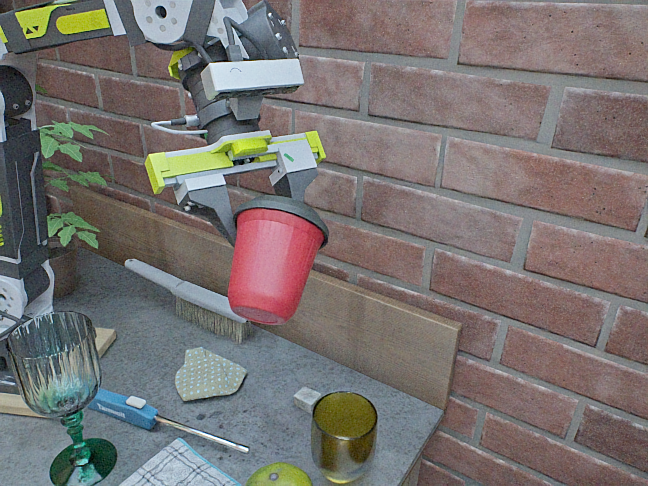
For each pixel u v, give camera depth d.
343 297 0.758
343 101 0.674
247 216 0.470
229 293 0.457
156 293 0.979
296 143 0.544
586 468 0.673
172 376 0.776
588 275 0.581
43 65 1.020
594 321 0.597
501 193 0.602
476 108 0.583
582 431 0.657
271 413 0.716
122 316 0.910
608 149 0.525
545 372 0.656
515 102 0.558
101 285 0.998
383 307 0.723
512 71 0.550
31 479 0.611
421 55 0.597
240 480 0.618
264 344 0.851
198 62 0.499
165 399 0.734
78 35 0.509
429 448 0.816
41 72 1.032
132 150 0.962
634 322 0.572
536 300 0.626
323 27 0.652
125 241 1.030
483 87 0.571
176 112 0.860
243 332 0.847
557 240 0.585
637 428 0.616
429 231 0.674
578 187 0.553
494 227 0.623
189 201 0.477
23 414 0.696
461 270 0.668
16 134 0.605
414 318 0.700
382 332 0.741
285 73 0.472
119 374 0.777
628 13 0.474
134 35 0.503
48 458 0.639
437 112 0.609
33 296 0.701
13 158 0.602
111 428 0.684
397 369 0.751
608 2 0.482
